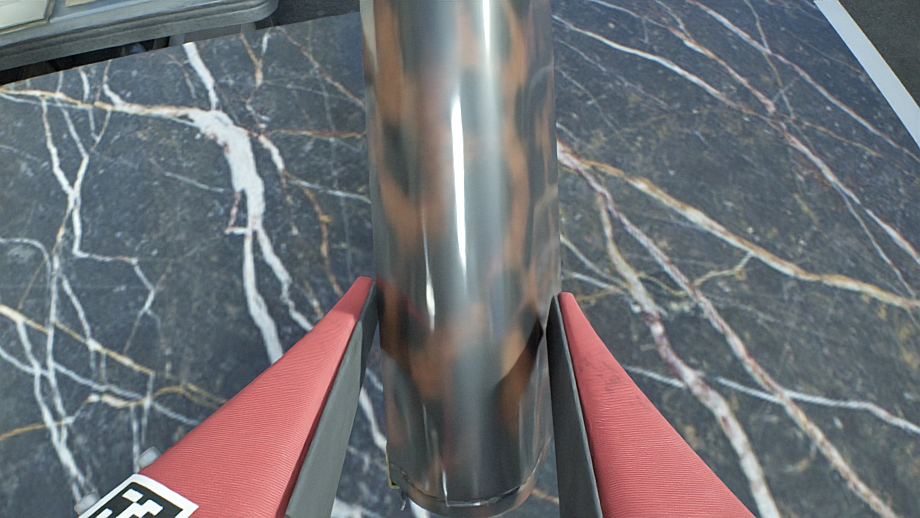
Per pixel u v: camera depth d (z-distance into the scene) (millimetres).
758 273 327
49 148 369
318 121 378
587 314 315
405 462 112
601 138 372
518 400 107
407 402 108
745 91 393
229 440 75
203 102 386
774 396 293
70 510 264
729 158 365
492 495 104
